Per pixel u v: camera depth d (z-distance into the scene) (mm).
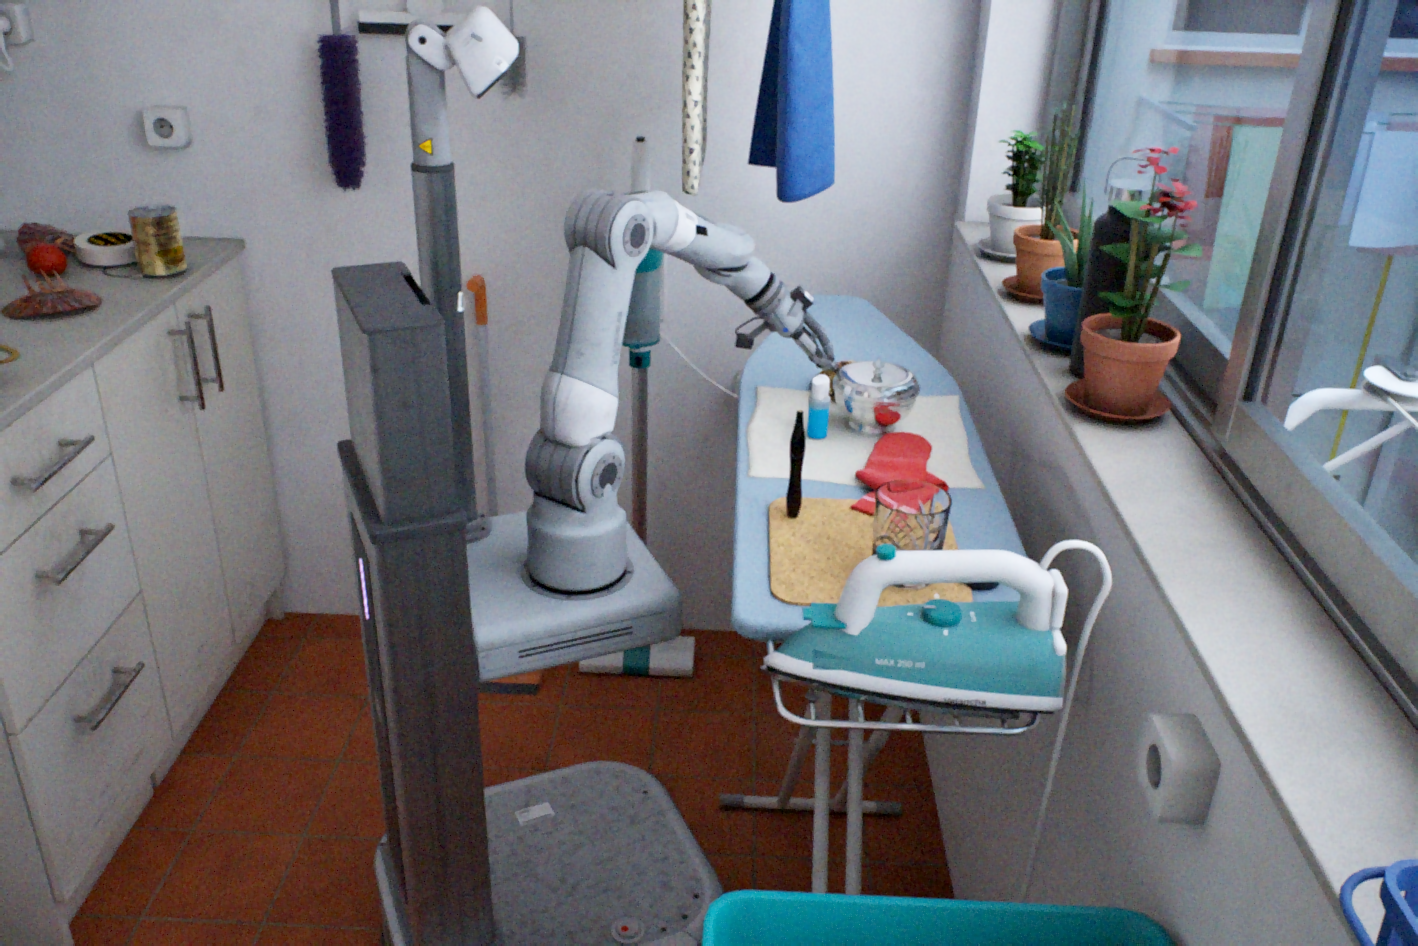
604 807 1927
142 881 2083
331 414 2601
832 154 1902
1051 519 1573
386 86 2289
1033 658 1111
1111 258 1482
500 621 1489
